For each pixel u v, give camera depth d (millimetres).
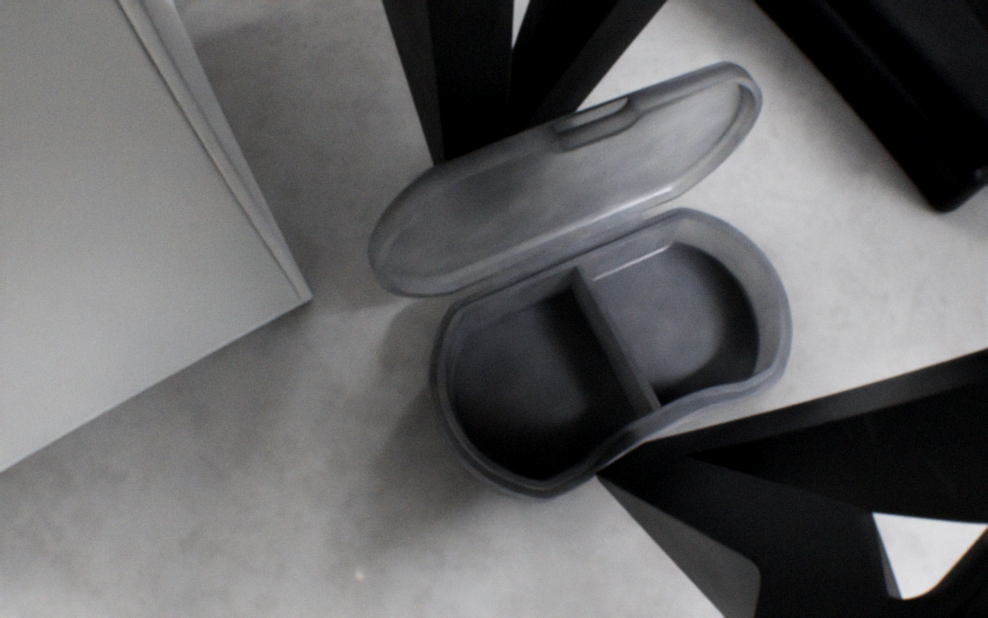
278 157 140
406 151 140
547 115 96
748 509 64
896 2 120
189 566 113
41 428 113
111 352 105
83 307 91
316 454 120
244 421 122
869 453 71
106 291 91
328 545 115
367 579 113
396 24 78
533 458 119
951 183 125
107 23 55
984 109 111
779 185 137
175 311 106
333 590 112
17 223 70
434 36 67
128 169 74
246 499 117
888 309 128
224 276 105
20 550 113
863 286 130
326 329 127
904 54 120
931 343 126
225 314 116
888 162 140
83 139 66
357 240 133
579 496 118
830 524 52
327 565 114
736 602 64
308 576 113
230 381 124
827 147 141
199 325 114
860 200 136
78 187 71
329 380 124
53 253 78
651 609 111
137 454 120
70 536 114
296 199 136
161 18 74
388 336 127
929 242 133
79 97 61
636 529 116
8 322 83
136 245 86
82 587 111
